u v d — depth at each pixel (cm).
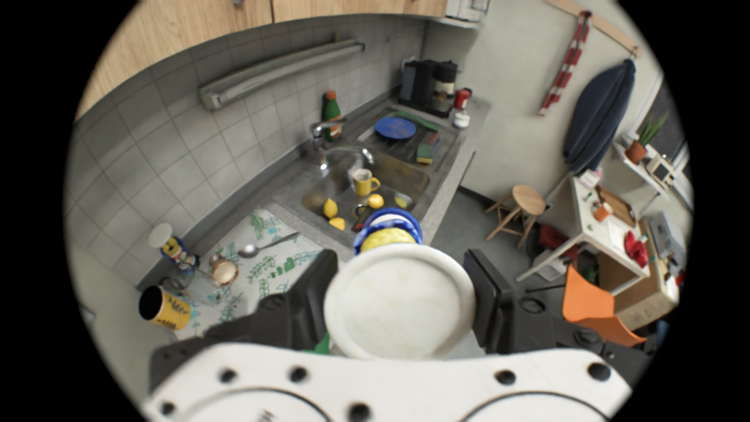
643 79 59.9
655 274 74.5
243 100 50.6
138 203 34.8
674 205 77.7
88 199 21.8
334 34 63.4
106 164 24.5
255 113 56.2
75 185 17.7
